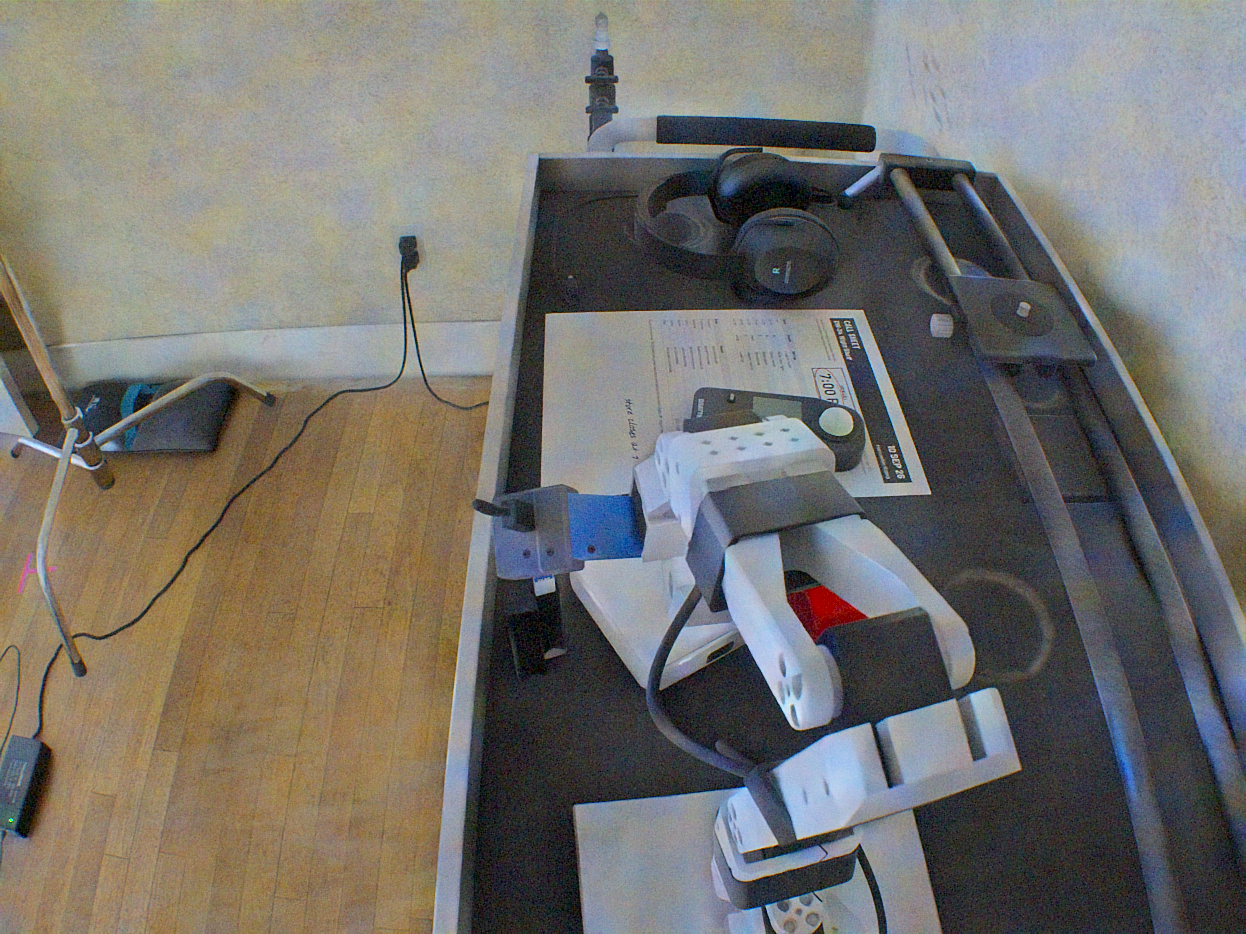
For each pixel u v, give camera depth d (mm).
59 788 1297
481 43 1439
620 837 433
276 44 1406
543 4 1386
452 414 1935
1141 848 376
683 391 682
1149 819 380
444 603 1602
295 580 1630
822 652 223
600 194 885
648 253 752
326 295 1855
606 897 411
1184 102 569
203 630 1546
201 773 1349
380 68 1465
